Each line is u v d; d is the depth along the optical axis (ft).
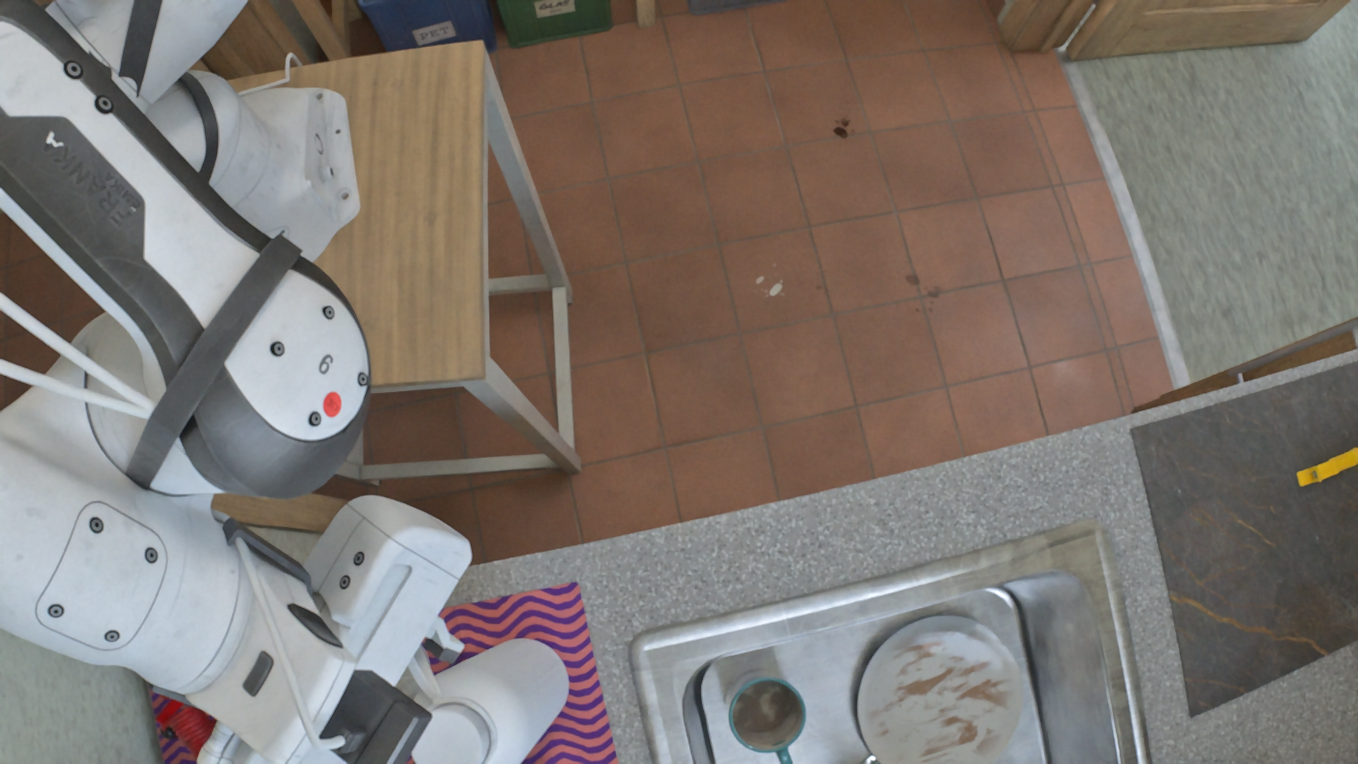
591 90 6.129
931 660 3.041
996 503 2.626
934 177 6.043
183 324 0.895
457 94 2.812
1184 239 6.009
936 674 3.031
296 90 2.582
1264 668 2.510
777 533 2.596
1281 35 6.296
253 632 1.161
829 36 6.266
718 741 2.991
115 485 1.027
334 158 2.725
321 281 1.082
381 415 5.616
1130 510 2.627
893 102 6.161
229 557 1.174
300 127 2.496
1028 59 6.285
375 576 1.398
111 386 0.850
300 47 5.543
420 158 2.761
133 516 1.023
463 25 5.740
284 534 4.049
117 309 0.868
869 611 2.546
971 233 5.961
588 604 2.543
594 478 5.563
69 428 1.004
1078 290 5.897
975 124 6.144
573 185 5.973
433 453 5.573
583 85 6.135
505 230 5.893
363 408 1.102
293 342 0.993
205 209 0.938
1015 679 2.994
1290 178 6.170
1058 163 6.101
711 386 5.700
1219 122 6.247
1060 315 5.855
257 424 0.958
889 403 5.700
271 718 1.108
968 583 2.567
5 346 5.657
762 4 6.264
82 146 0.795
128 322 0.881
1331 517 2.621
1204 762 2.454
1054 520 2.618
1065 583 2.661
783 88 6.160
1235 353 5.834
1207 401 2.708
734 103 6.125
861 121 6.119
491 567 2.558
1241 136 6.230
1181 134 6.203
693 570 2.569
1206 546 2.596
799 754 2.985
